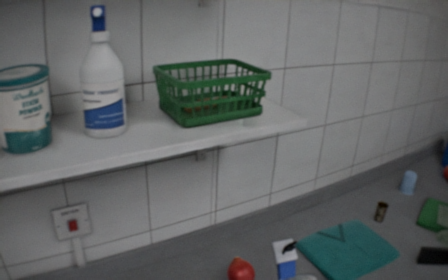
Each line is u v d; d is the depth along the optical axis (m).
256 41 0.884
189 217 0.991
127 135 0.616
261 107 0.720
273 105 0.795
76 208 0.777
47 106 0.538
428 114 1.535
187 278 0.915
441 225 1.077
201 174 0.955
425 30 1.279
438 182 1.415
